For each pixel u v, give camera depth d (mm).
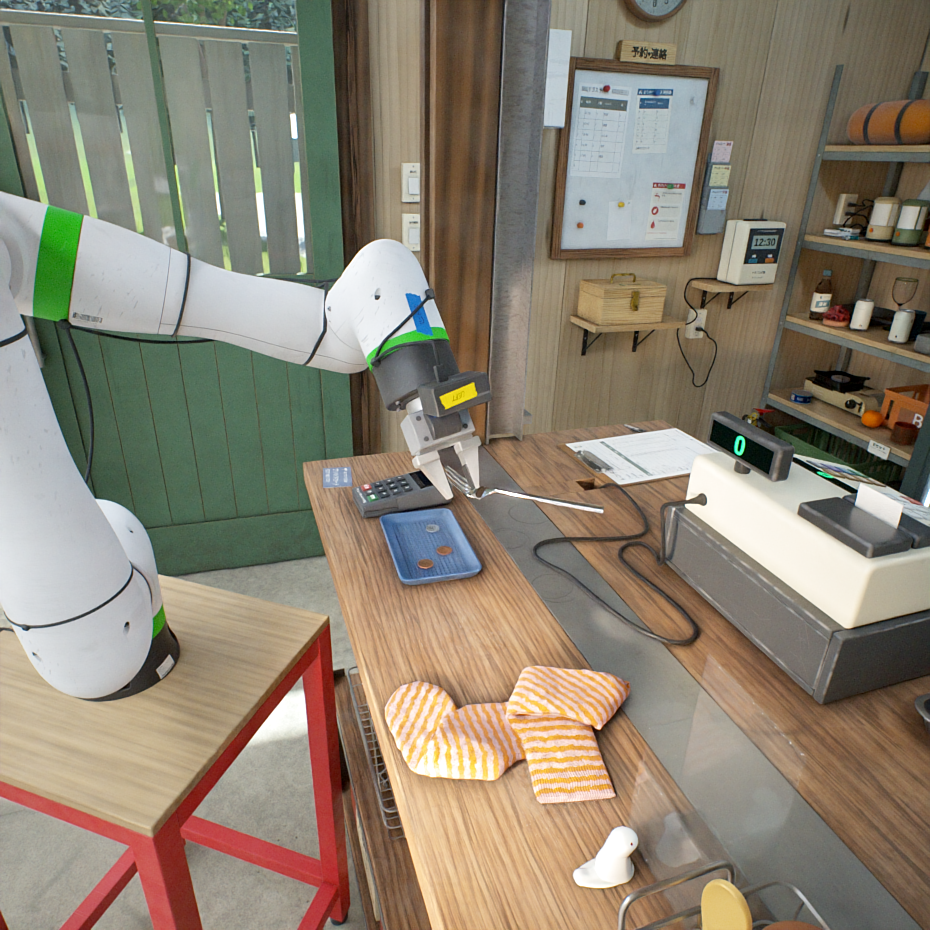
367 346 796
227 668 986
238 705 921
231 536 2524
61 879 1483
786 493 873
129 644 735
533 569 1025
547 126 2262
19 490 627
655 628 907
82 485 687
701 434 3178
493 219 1270
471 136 1196
